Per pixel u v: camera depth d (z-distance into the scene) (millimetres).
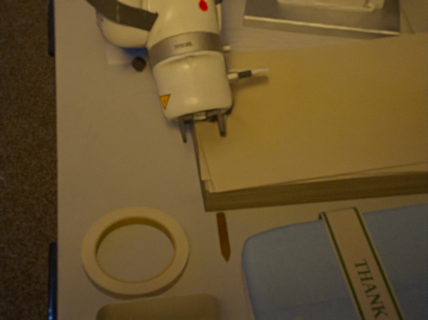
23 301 1292
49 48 1056
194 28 753
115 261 731
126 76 910
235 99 831
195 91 755
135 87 897
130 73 914
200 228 761
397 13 985
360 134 803
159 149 832
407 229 705
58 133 842
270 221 771
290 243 698
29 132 1556
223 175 756
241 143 787
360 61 883
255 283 671
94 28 967
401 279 669
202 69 760
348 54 890
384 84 857
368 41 908
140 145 835
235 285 718
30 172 1484
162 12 753
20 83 1652
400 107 833
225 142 787
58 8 991
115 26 748
